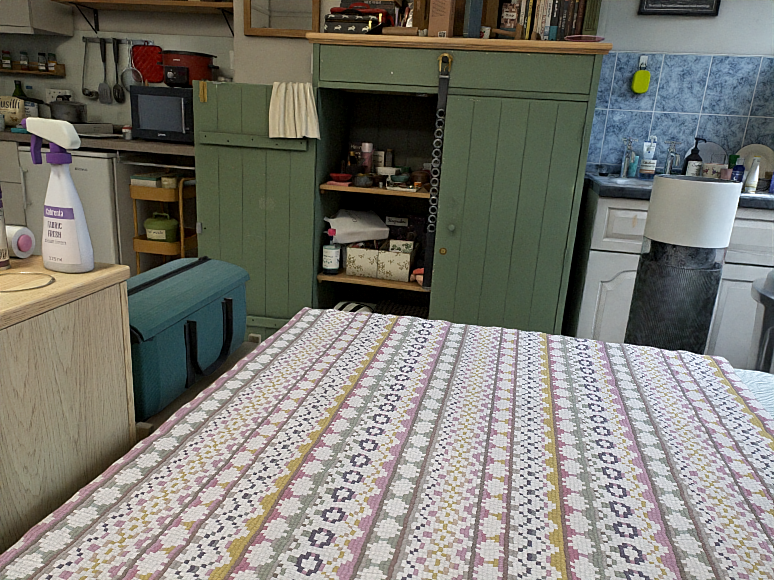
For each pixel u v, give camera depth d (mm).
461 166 2200
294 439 926
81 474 945
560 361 1305
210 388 1086
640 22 2677
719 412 1111
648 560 719
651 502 827
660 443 983
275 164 2334
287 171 2335
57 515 733
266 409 1027
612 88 2762
